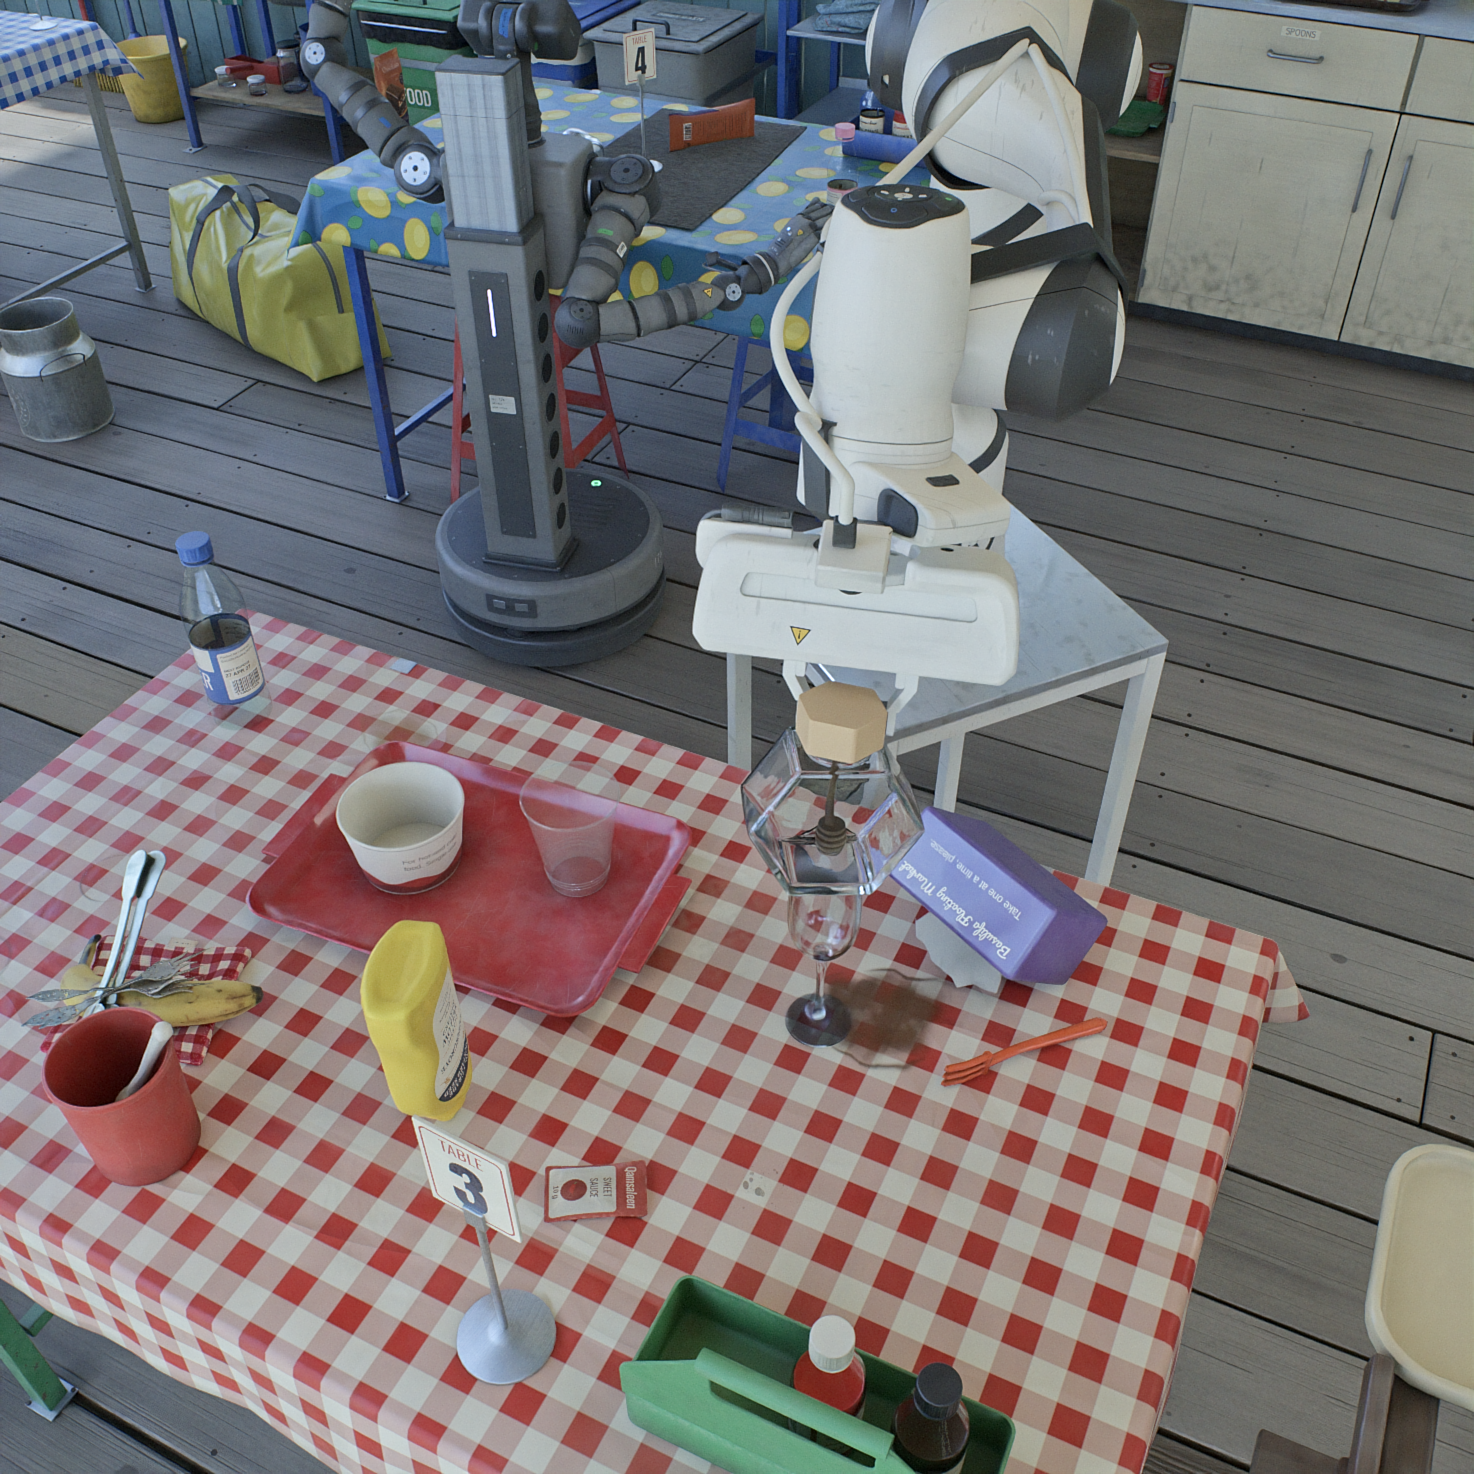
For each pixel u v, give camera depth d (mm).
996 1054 1192
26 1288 1181
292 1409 1053
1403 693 2741
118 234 4491
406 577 3041
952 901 1227
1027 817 2487
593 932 1311
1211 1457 1670
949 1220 1096
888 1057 1211
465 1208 908
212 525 3200
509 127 2161
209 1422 1702
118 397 3662
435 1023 1053
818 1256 1074
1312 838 2443
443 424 3547
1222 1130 1154
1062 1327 1030
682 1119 1166
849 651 876
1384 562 3077
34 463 3417
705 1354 856
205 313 3890
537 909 1333
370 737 1524
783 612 873
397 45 4413
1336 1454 1668
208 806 1444
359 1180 1123
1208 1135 1151
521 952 1293
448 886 1355
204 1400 1722
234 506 3257
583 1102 1178
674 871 1375
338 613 2943
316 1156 1140
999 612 847
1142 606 2955
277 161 4973
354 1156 1140
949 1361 1012
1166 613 2937
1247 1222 1900
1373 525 3185
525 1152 1142
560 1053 1215
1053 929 1180
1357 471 3363
